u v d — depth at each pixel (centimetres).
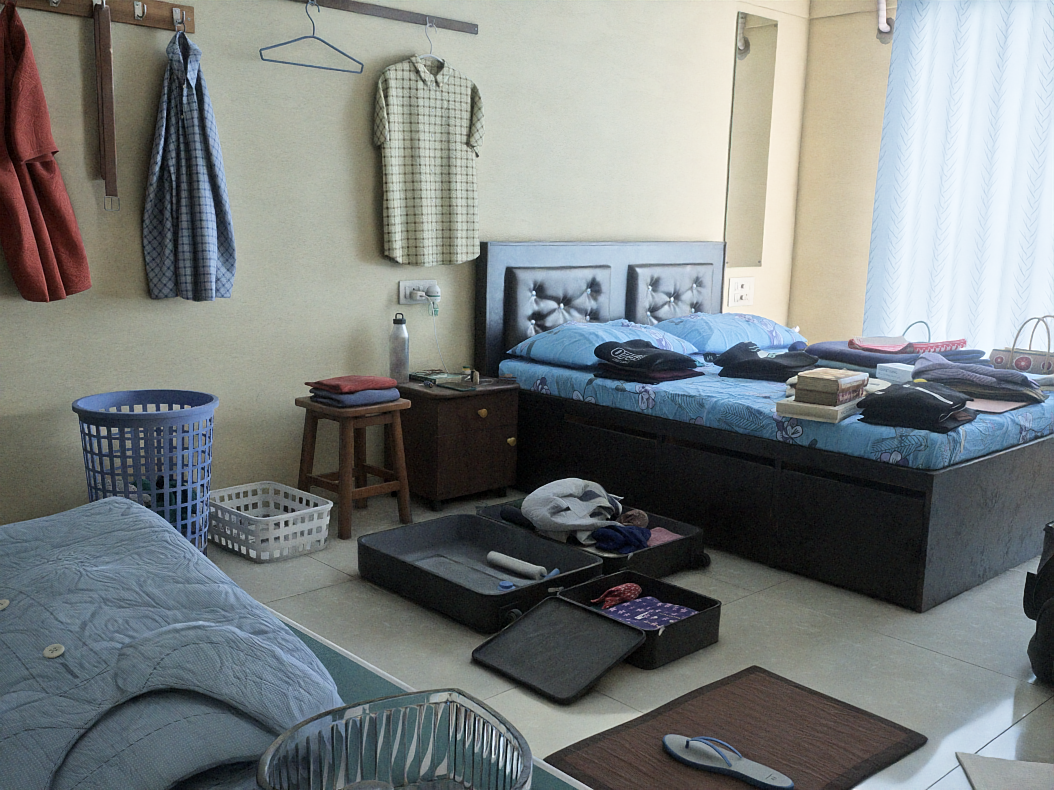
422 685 244.2
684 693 243.6
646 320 486.1
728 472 340.6
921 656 268.5
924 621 292.0
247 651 53.6
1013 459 326.9
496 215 426.8
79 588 59.6
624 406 372.6
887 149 516.9
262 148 351.5
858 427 308.0
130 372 331.6
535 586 279.8
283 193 359.2
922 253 509.0
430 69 390.8
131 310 329.0
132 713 50.0
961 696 246.8
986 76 478.2
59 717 49.5
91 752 48.0
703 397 347.7
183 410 294.6
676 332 461.9
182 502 309.4
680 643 261.4
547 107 437.5
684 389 360.1
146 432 325.9
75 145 310.7
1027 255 475.9
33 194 297.6
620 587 283.6
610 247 465.5
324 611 287.3
